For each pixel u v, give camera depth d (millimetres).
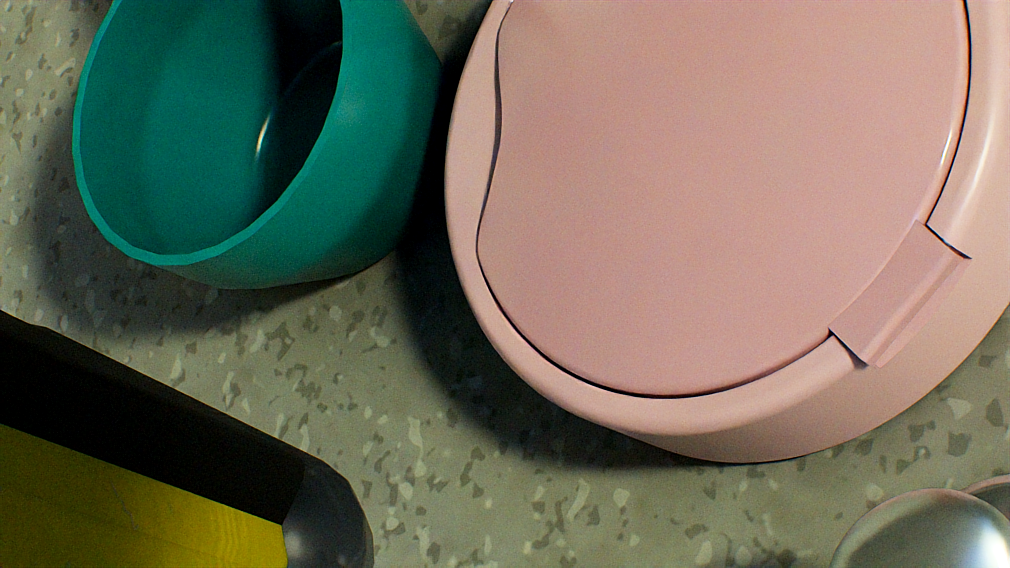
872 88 252
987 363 258
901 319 245
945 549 220
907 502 225
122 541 81
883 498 262
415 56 298
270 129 332
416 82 297
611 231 267
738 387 255
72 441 79
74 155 312
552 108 277
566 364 269
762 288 254
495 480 295
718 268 257
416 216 309
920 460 260
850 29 255
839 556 227
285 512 91
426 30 322
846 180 251
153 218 317
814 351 250
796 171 254
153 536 83
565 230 271
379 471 307
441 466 301
